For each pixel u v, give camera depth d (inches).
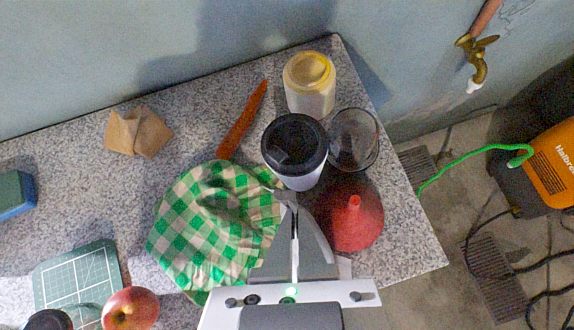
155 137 22.47
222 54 23.02
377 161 20.92
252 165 21.52
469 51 30.80
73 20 17.24
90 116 23.78
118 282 19.63
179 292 19.29
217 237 19.28
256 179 20.67
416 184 53.38
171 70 22.86
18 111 21.80
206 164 20.23
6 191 20.96
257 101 22.33
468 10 27.53
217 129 22.60
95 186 21.94
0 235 21.35
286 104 22.80
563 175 40.39
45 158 22.95
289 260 8.21
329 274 7.34
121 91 23.17
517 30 33.30
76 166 22.55
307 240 9.14
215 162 19.45
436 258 18.75
